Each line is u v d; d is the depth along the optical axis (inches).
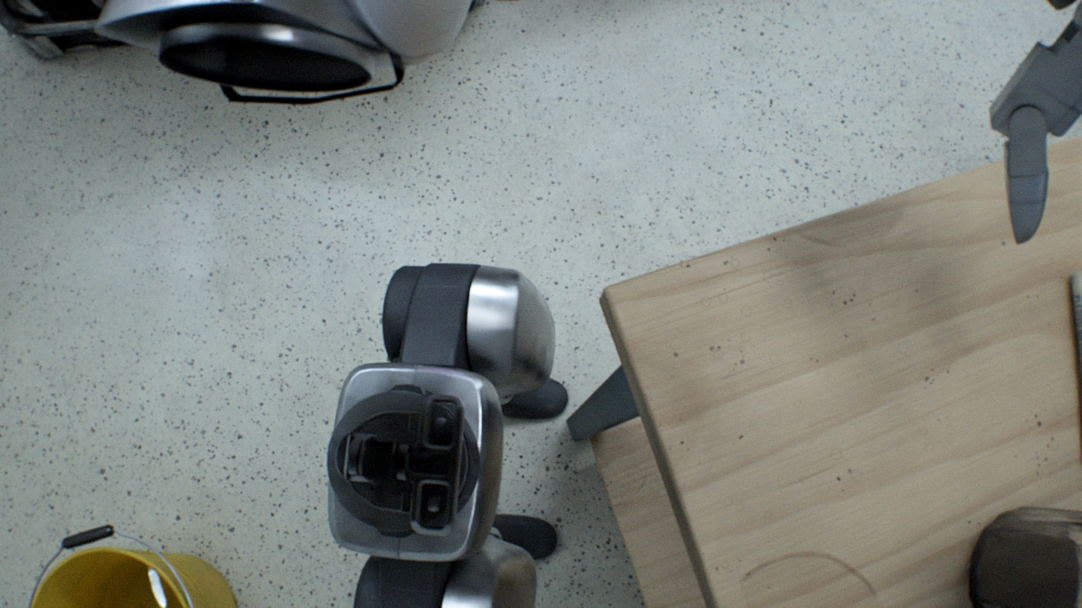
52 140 52.88
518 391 27.52
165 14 5.95
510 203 51.88
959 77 54.34
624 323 15.83
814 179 52.43
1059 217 16.40
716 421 15.44
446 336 21.29
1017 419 15.46
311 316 50.30
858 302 15.95
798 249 16.16
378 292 50.64
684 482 15.20
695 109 53.38
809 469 15.25
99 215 51.68
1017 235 10.55
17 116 53.31
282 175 52.24
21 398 49.03
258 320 50.23
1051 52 9.08
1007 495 15.13
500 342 22.11
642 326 15.82
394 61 7.25
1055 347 15.78
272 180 52.17
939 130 53.38
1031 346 15.78
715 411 15.48
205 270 50.89
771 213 51.89
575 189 52.10
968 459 15.29
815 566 14.87
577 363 49.80
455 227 51.53
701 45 54.43
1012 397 15.55
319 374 49.56
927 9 55.53
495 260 51.10
